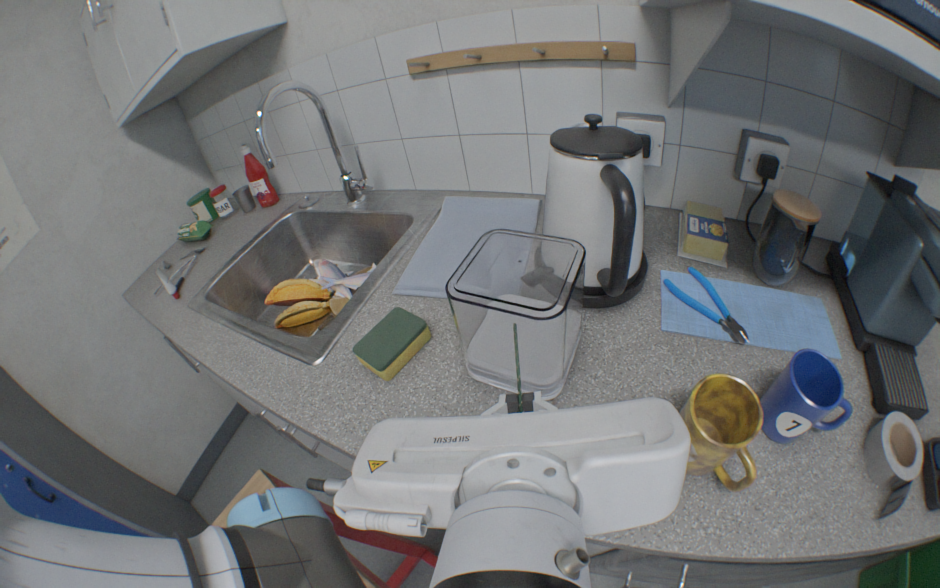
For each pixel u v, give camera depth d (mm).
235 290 781
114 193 777
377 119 735
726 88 415
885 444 174
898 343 248
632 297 470
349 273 834
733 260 487
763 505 229
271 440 1368
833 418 257
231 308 772
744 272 463
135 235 894
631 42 430
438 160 762
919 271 175
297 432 894
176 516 852
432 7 511
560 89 550
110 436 795
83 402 699
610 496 141
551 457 153
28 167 420
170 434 1073
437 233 664
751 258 482
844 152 352
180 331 605
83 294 712
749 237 521
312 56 660
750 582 398
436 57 571
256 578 95
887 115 248
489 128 661
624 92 506
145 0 319
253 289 833
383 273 607
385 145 782
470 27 518
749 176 461
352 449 374
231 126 914
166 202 996
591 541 275
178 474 1087
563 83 539
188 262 834
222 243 885
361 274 795
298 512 143
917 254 178
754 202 476
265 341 529
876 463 177
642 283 472
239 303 795
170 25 362
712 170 527
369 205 828
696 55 259
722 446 221
